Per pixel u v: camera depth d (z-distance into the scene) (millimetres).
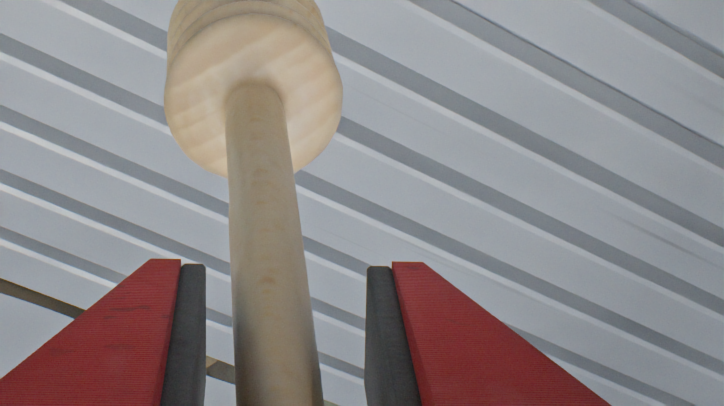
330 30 453
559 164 489
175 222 521
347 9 431
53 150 491
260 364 111
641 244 520
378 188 500
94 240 533
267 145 150
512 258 530
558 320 562
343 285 549
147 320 105
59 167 499
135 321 104
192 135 171
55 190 509
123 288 112
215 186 503
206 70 168
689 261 527
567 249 524
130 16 451
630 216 507
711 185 491
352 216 514
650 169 486
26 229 529
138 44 448
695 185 491
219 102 170
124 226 533
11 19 441
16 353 553
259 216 134
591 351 579
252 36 168
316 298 557
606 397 608
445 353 98
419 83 466
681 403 621
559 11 428
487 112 480
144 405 89
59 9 437
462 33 439
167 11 435
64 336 101
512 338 101
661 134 475
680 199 498
